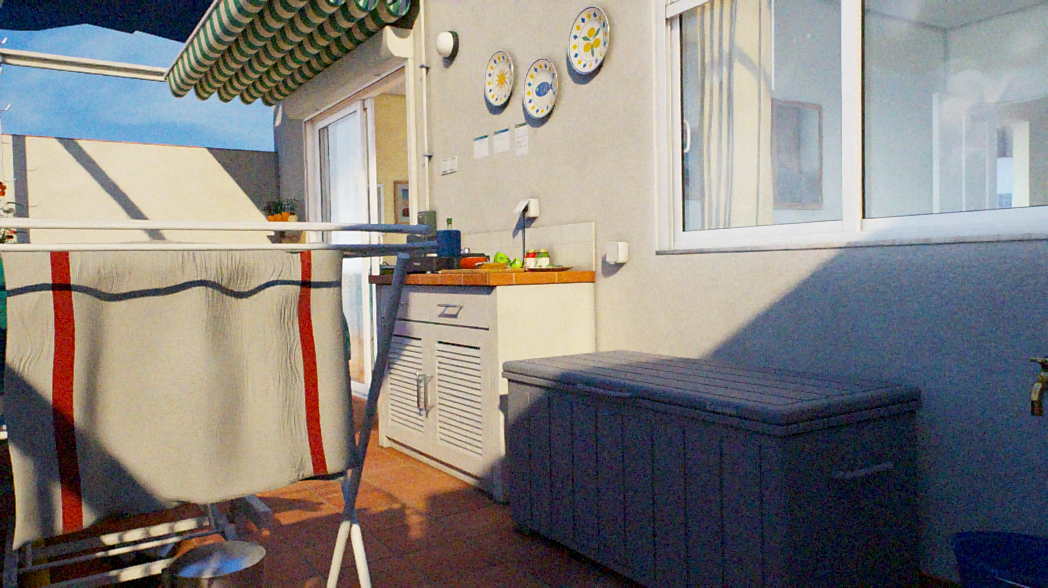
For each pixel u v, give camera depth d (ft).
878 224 7.199
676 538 6.414
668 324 9.202
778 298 7.845
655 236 9.342
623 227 9.837
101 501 2.674
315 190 20.717
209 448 2.775
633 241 9.683
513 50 11.896
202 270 2.780
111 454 2.720
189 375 2.743
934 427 6.556
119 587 7.408
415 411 11.733
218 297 2.831
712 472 6.047
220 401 2.796
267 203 22.197
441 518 9.125
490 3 12.428
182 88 19.667
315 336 3.030
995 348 6.131
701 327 8.752
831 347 7.351
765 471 5.627
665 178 9.234
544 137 11.265
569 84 10.710
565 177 10.859
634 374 7.312
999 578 5.173
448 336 10.704
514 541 8.303
